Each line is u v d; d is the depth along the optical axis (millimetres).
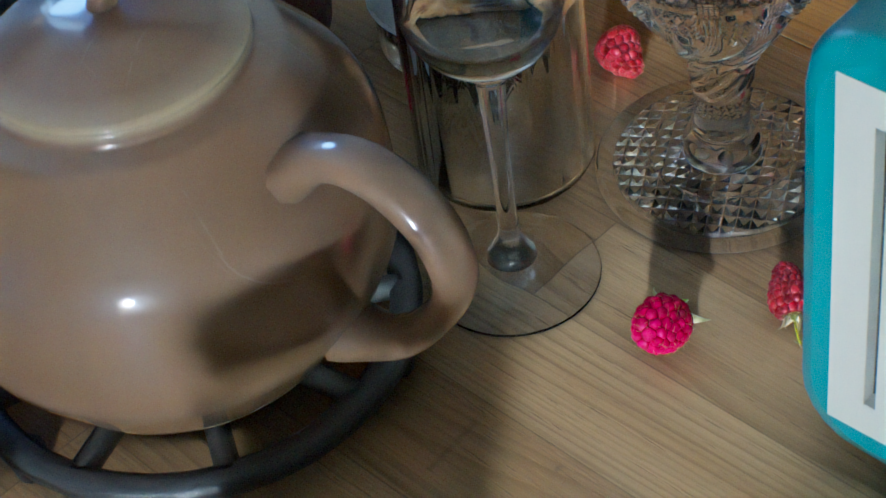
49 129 541
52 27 555
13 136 550
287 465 591
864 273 529
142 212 539
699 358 622
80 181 539
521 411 615
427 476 601
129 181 539
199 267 542
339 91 579
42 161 543
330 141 542
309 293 562
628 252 659
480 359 633
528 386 622
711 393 611
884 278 524
